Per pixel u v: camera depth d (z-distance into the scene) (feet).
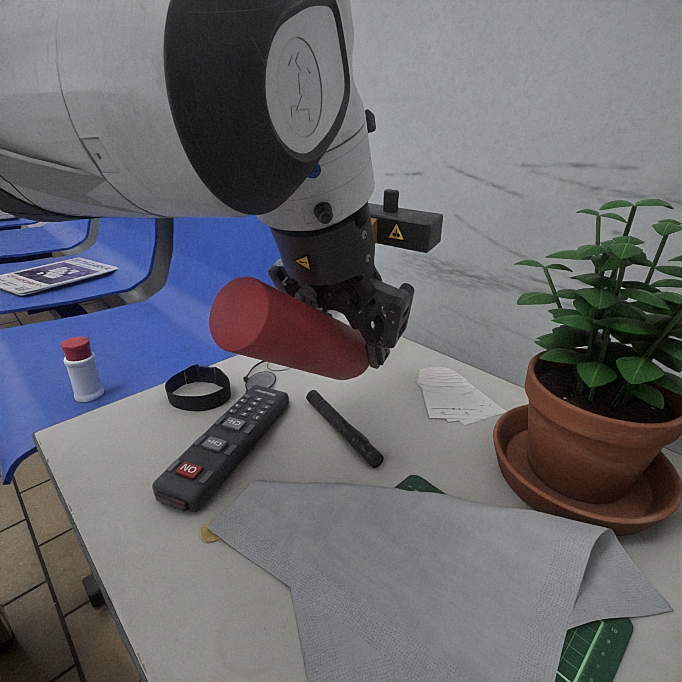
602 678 0.807
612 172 1.441
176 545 1.064
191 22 0.417
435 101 1.824
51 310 3.923
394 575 0.979
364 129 0.846
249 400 1.514
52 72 0.474
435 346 2.238
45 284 3.668
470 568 0.997
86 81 0.458
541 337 1.139
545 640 0.860
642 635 0.882
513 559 0.997
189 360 2.626
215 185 0.502
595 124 1.435
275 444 1.400
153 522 1.125
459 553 1.027
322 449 1.379
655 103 1.307
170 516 1.142
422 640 0.857
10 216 6.268
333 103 0.610
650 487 1.209
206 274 3.151
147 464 1.315
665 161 1.331
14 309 3.177
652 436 0.973
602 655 0.842
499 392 1.678
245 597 0.949
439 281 2.093
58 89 0.477
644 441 0.981
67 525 3.188
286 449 1.379
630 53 1.314
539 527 1.017
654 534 1.100
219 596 0.950
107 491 1.218
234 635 0.878
